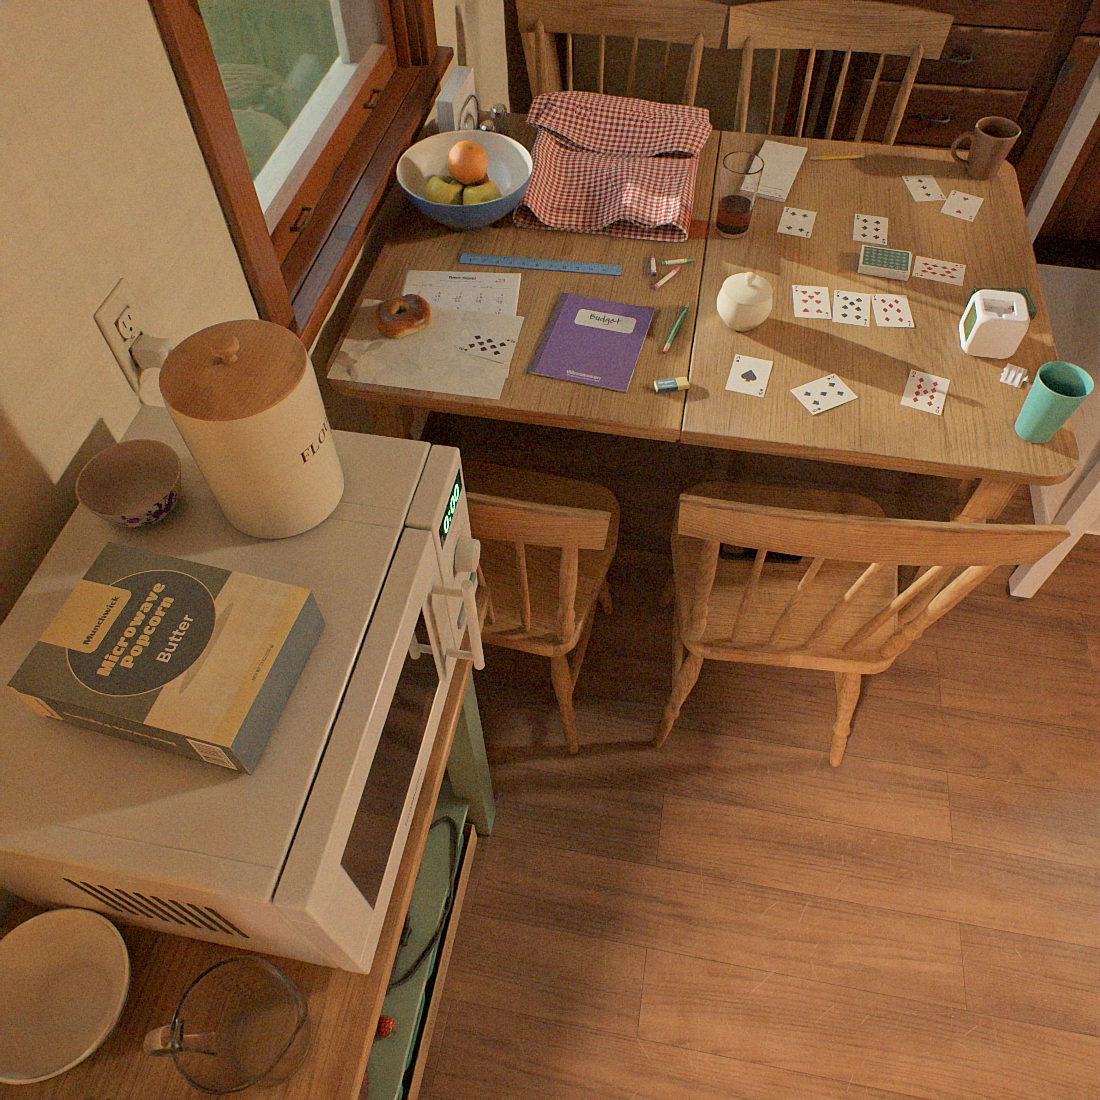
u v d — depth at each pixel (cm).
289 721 74.2
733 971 160.7
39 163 83.1
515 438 239.4
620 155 182.0
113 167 93.6
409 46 182.9
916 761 183.9
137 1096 82.2
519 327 152.3
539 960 162.2
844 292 156.8
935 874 170.4
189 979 88.1
